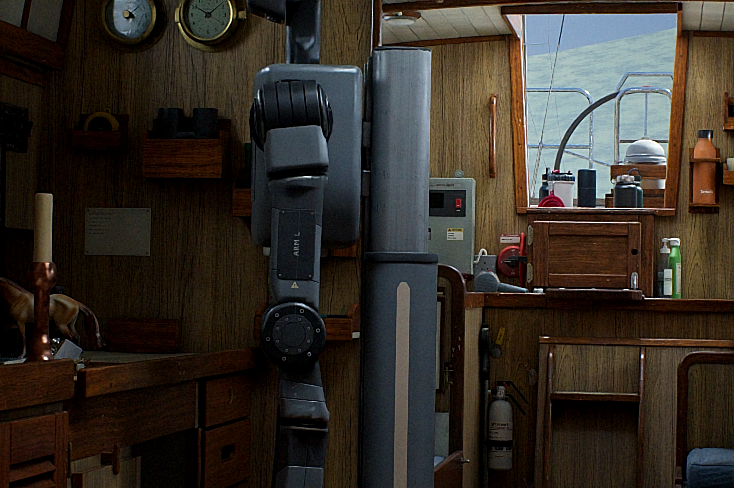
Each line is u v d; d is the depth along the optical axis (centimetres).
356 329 400.3
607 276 672.3
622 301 659.2
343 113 311.2
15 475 261.2
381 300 313.9
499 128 705.7
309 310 294.9
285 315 294.6
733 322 654.8
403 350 313.6
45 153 418.9
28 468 267.3
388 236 315.4
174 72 414.5
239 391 395.4
